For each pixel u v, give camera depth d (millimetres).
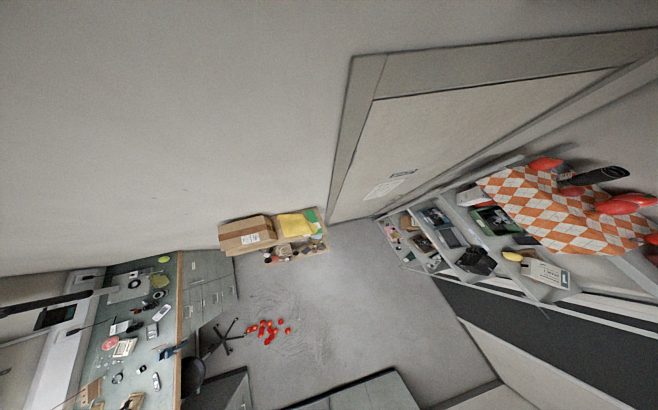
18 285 783
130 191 355
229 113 232
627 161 520
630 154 511
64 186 292
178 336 943
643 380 670
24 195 290
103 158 254
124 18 130
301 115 267
